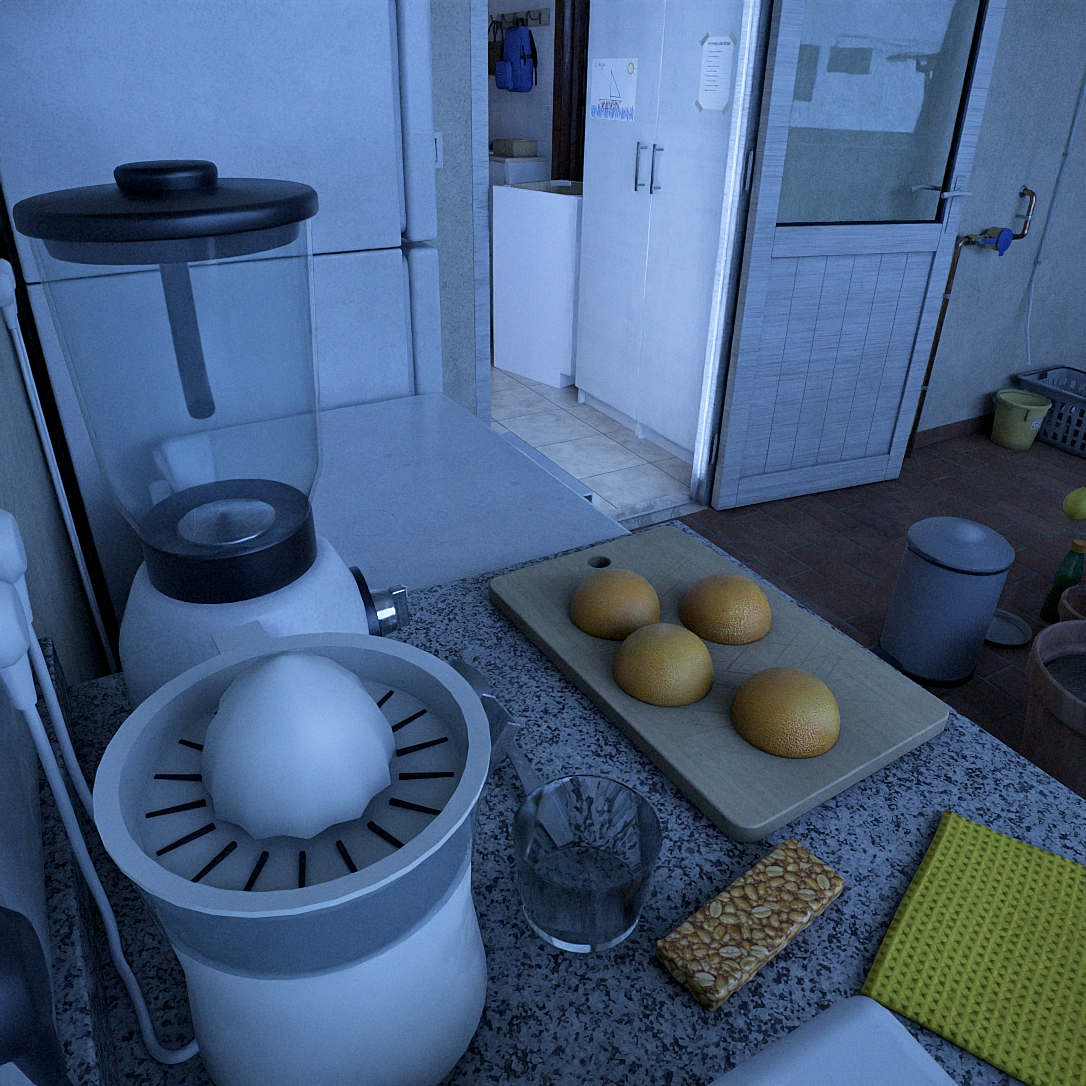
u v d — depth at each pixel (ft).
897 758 1.903
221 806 1.015
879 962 1.434
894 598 6.837
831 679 2.081
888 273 8.741
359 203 4.009
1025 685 6.779
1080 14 9.124
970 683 6.796
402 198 4.142
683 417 10.210
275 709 0.988
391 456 3.755
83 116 3.278
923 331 9.265
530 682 2.132
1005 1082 1.261
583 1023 1.353
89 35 3.161
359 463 3.682
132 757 1.085
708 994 1.356
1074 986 1.394
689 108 8.805
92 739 1.904
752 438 9.113
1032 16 8.751
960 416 11.462
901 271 8.794
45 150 3.264
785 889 1.537
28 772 1.497
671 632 2.036
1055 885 1.576
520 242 12.458
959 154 8.303
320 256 4.037
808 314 8.602
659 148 9.303
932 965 1.428
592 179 10.672
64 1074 0.730
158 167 1.254
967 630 6.446
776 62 7.118
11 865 1.175
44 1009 0.642
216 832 1.040
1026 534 9.115
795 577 8.216
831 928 1.516
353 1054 1.098
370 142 3.904
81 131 3.299
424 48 3.829
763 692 1.874
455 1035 1.232
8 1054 0.609
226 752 0.994
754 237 7.878
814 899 1.518
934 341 10.125
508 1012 1.367
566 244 11.835
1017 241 10.380
